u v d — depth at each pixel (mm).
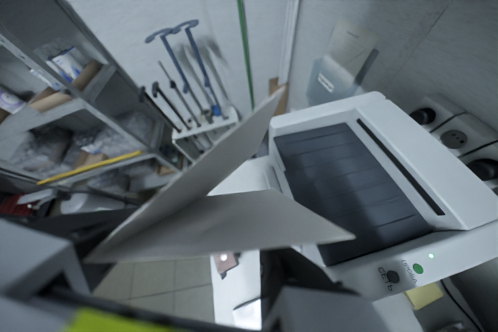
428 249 161
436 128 261
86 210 749
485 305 243
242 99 1120
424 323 249
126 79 782
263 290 75
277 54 881
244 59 866
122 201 927
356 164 273
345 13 407
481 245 152
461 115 223
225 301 321
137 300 931
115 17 579
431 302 262
